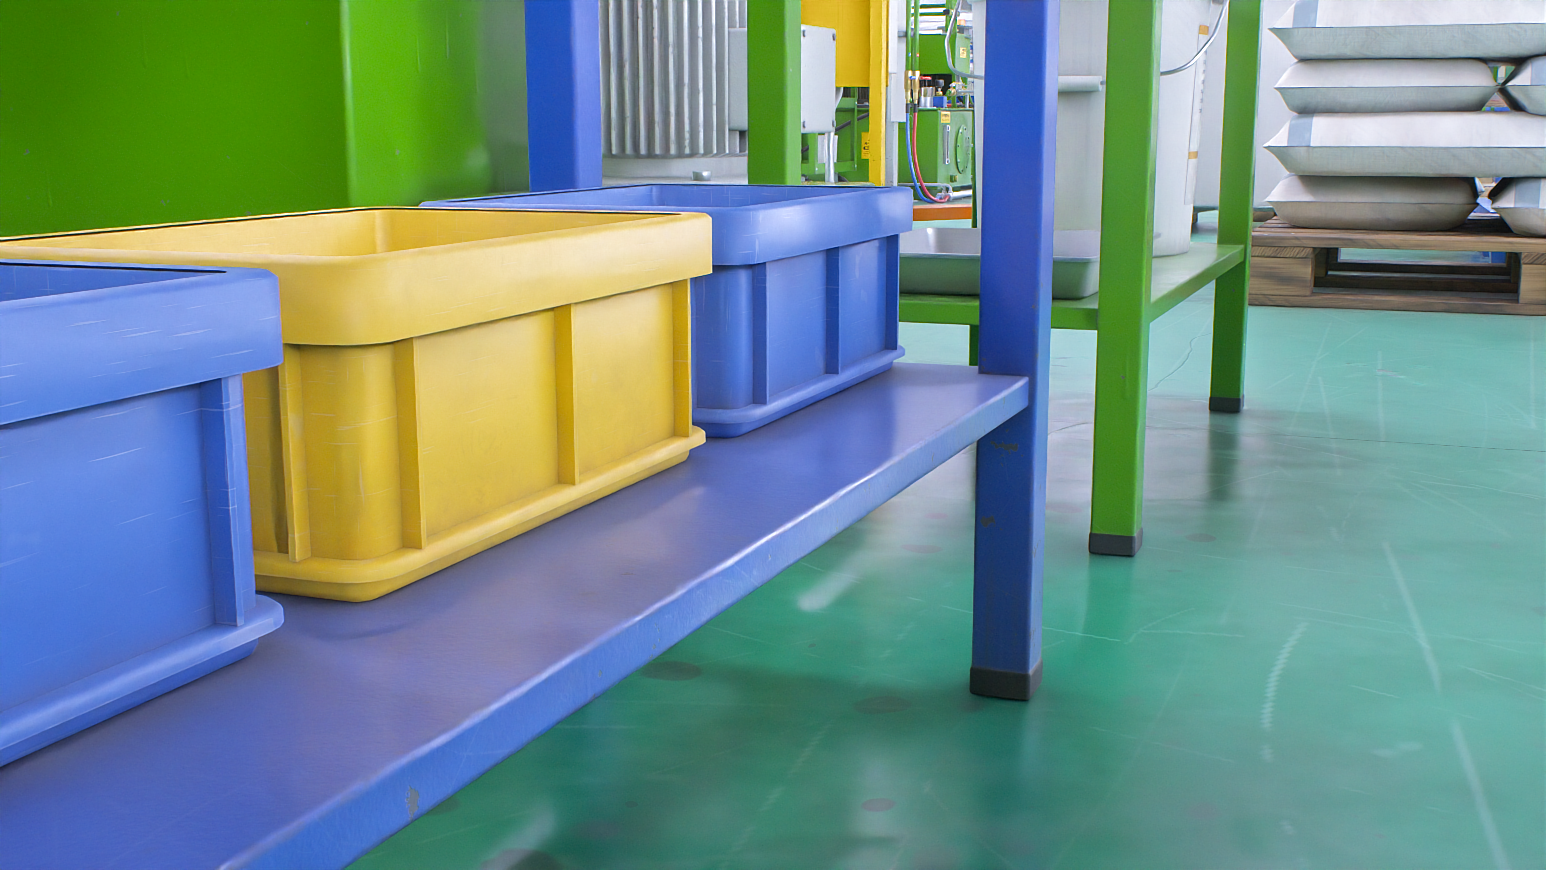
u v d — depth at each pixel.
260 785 0.433
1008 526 1.131
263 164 1.788
